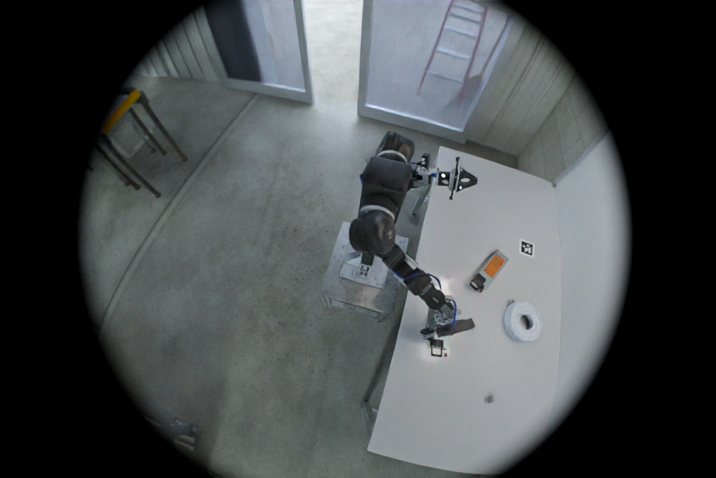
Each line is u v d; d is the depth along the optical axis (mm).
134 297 1653
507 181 1308
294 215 1989
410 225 1984
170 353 1511
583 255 967
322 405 1436
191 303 1662
